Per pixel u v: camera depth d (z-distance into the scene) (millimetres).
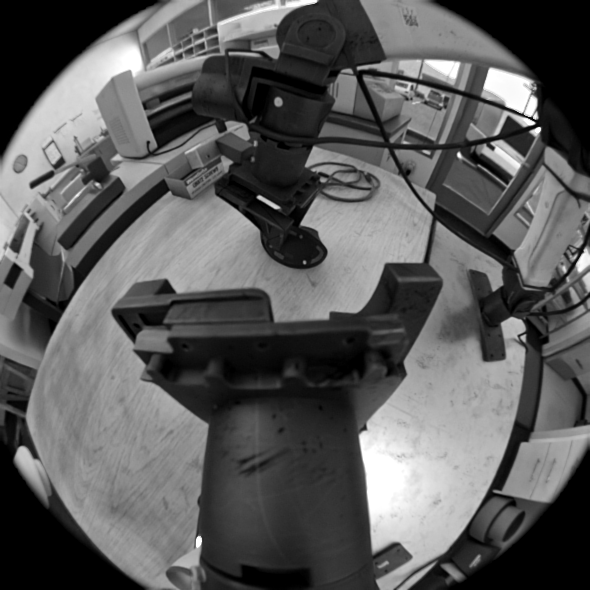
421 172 1567
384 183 413
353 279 290
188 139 455
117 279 296
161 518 122
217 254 312
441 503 149
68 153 1240
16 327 468
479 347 266
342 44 50
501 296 236
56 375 196
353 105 426
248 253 311
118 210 344
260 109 134
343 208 361
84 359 222
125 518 101
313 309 269
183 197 390
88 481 115
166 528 114
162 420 198
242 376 51
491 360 244
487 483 143
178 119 521
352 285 286
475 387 235
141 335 51
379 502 170
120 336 247
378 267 300
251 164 195
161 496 143
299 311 268
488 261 356
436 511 143
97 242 328
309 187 215
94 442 159
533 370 887
